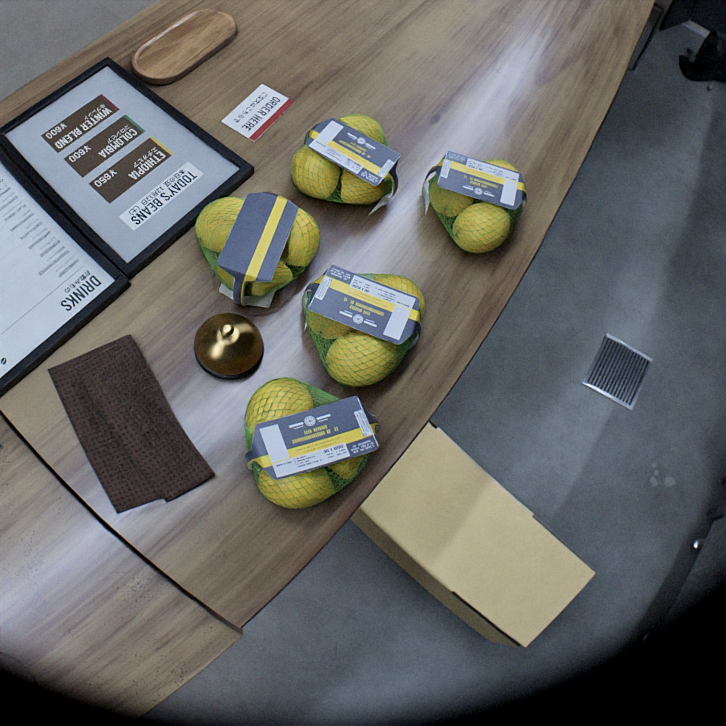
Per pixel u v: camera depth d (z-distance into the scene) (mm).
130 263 699
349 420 529
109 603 427
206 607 447
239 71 983
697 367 1462
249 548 469
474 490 1069
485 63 1036
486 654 865
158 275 710
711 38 2389
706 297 1655
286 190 820
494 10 1152
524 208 759
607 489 1204
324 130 812
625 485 1204
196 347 619
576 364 1517
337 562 1100
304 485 481
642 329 1588
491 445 1344
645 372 1471
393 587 1043
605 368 1495
